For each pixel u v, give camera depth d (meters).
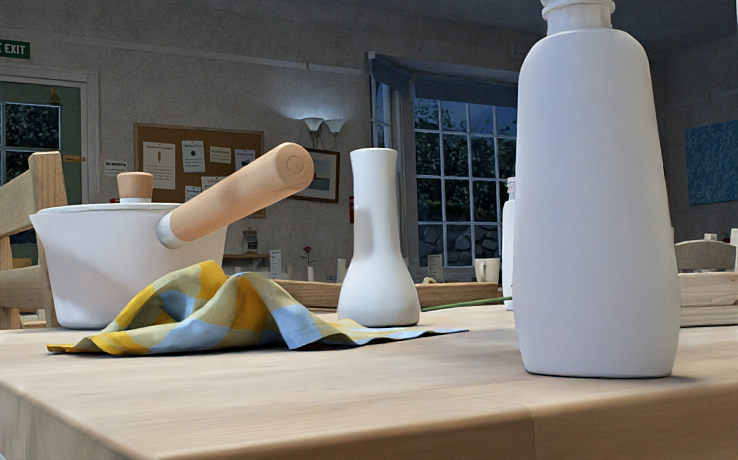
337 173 6.316
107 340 0.423
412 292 0.640
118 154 5.532
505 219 0.901
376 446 0.197
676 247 2.218
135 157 5.567
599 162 0.277
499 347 0.414
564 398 0.233
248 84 6.034
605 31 0.281
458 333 0.534
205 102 5.861
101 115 5.493
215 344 0.436
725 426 0.256
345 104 6.430
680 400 0.248
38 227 0.757
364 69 6.542
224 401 0.249
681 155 8.108
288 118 6.178
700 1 6.556
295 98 6.218
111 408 0.242
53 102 5.333
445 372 0.309
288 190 0.595
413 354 0.390
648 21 7.031
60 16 5.403
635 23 7.075
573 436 0.227
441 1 6.362
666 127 8.255
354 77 6.487
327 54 6.380
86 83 5.458
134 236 0.736
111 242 0.735
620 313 0.272
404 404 0.231
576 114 0.281
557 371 0.284
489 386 0.264
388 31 6.671
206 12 5.909
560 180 0.284
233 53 5.968
